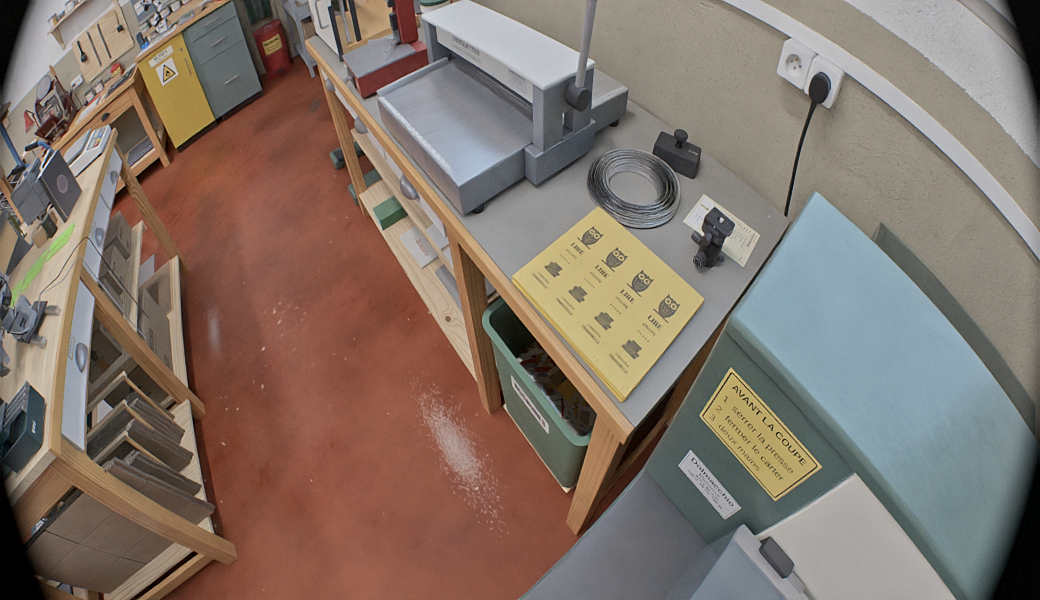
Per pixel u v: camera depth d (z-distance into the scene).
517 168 0.811
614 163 0.854
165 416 1.170
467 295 1.020
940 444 0.183
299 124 2.780
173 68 2.401
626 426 0.554
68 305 0.704
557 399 1.145
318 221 2.139
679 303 0.649
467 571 1.190
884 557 0.191
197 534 0.981
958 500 0.157
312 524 1.259
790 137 0.738
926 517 0.159
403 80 0.961
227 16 2.537
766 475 0.285
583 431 1.088
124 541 0.822
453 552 1.225
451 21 0.891
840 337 0.243
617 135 0.939
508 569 1.192
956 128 0.406
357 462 1.399
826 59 0.584
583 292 0.669
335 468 1.383
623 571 0.413
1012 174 0.323
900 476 0.179
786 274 0.278
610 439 0.666
